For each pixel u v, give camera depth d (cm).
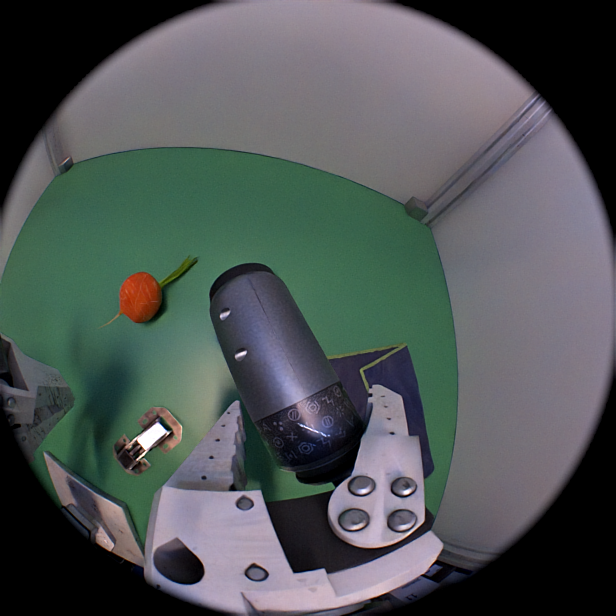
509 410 17.5
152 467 13.5
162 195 24.3
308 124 26.9
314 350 9.1
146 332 18.6
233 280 9.8
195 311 21.2
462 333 31.6
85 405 12.4
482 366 25.6
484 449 18.9
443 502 20.0
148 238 21.7
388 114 22.4
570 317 9.7
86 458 9.3
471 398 25.9
